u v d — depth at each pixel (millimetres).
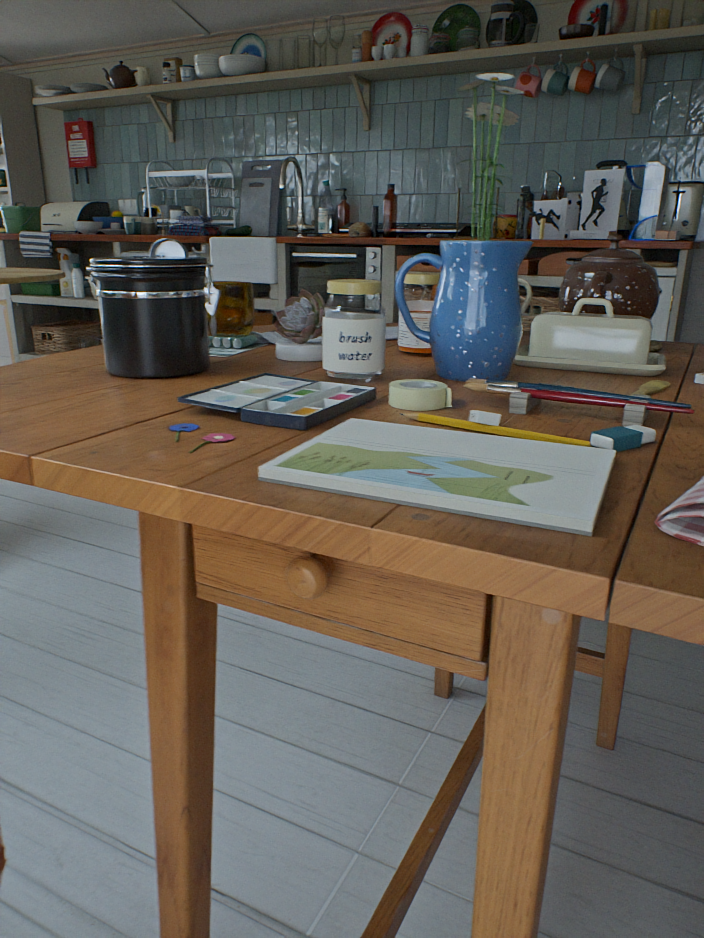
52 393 709
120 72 3766
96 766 1243
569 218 2705
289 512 410
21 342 4198
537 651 439
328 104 3482
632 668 1547
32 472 508
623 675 1232
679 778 1231
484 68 3081
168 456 507
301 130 3585
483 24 3067
